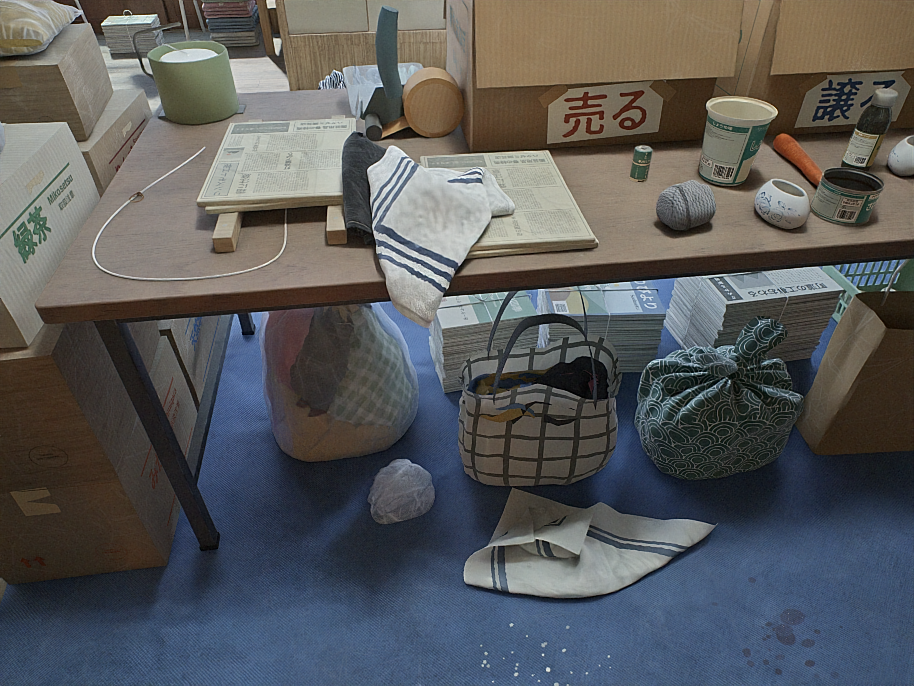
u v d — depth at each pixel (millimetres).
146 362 1071
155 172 970
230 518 1146
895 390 1141
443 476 1221
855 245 816
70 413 821
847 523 1142
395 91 1024
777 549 1102
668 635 985
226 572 1064
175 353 1231
